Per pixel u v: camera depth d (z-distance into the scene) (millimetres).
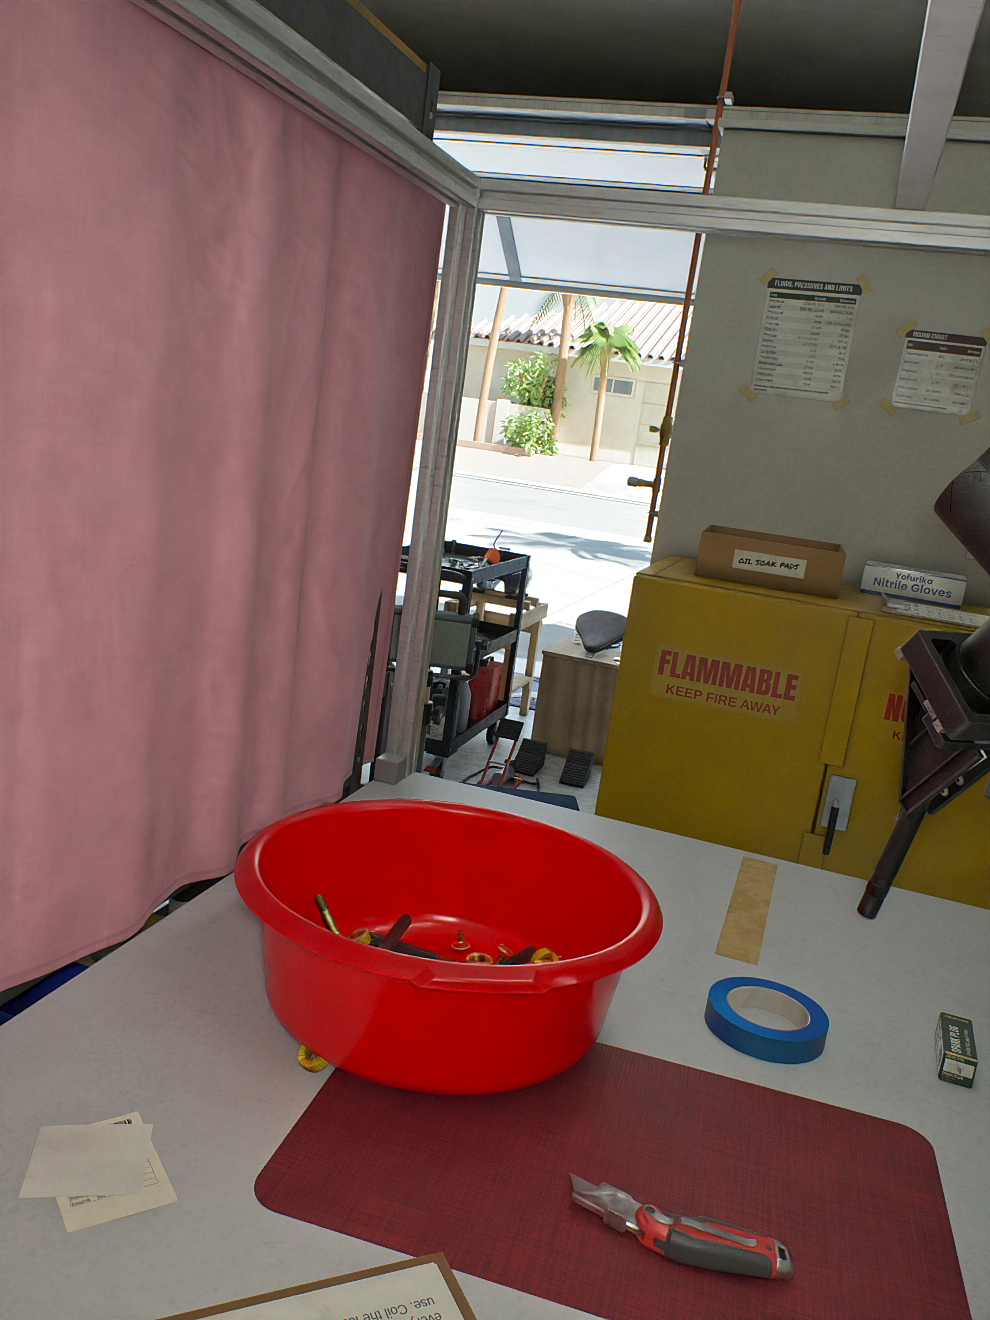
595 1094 946
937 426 2483
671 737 2283
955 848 2143
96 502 943
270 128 1079
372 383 1403
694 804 2291
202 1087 886
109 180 884
